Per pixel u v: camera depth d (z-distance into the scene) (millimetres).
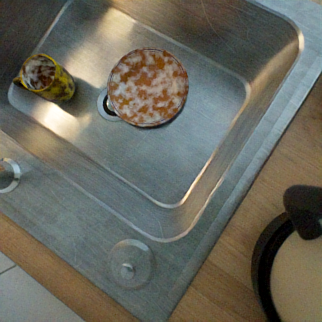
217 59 466
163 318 275
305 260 201
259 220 278
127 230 293
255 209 280
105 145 488
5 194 317
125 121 489
